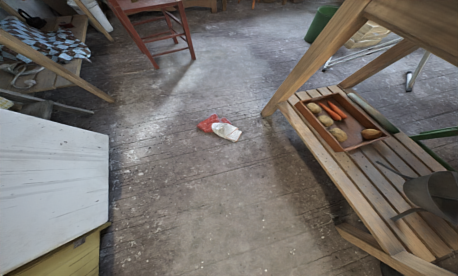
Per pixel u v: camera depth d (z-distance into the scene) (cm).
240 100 95.8
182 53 121.5
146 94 97.5
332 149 56.9
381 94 100.1
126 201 64.7
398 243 42.1
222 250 56.5
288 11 164.2
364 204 47.2
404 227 44.1
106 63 113.6
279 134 83.0
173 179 69.9
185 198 65.6
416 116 90.9
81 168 50.8
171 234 58.9
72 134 52.4
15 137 36.8
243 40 132.7
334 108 64.4
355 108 62.0
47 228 36.1
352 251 56.9
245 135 82.4
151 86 101.3
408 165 54.6
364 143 53.4
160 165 73.2
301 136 60.1
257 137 82.1
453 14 18.7
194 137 81.4
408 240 42.5
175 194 66.4
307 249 57.0
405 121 88.9
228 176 70.7
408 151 56.9
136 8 70.5
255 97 97.3
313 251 56.7
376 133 54.3
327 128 61.0
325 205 65.0
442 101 97.5
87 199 48.7
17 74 72.8
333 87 74.4
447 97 99.4
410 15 22.0
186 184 68.6
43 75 73.4
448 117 90.9
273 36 136.9
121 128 83.9
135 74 107.6
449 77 110.0
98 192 53.7
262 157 75.9
